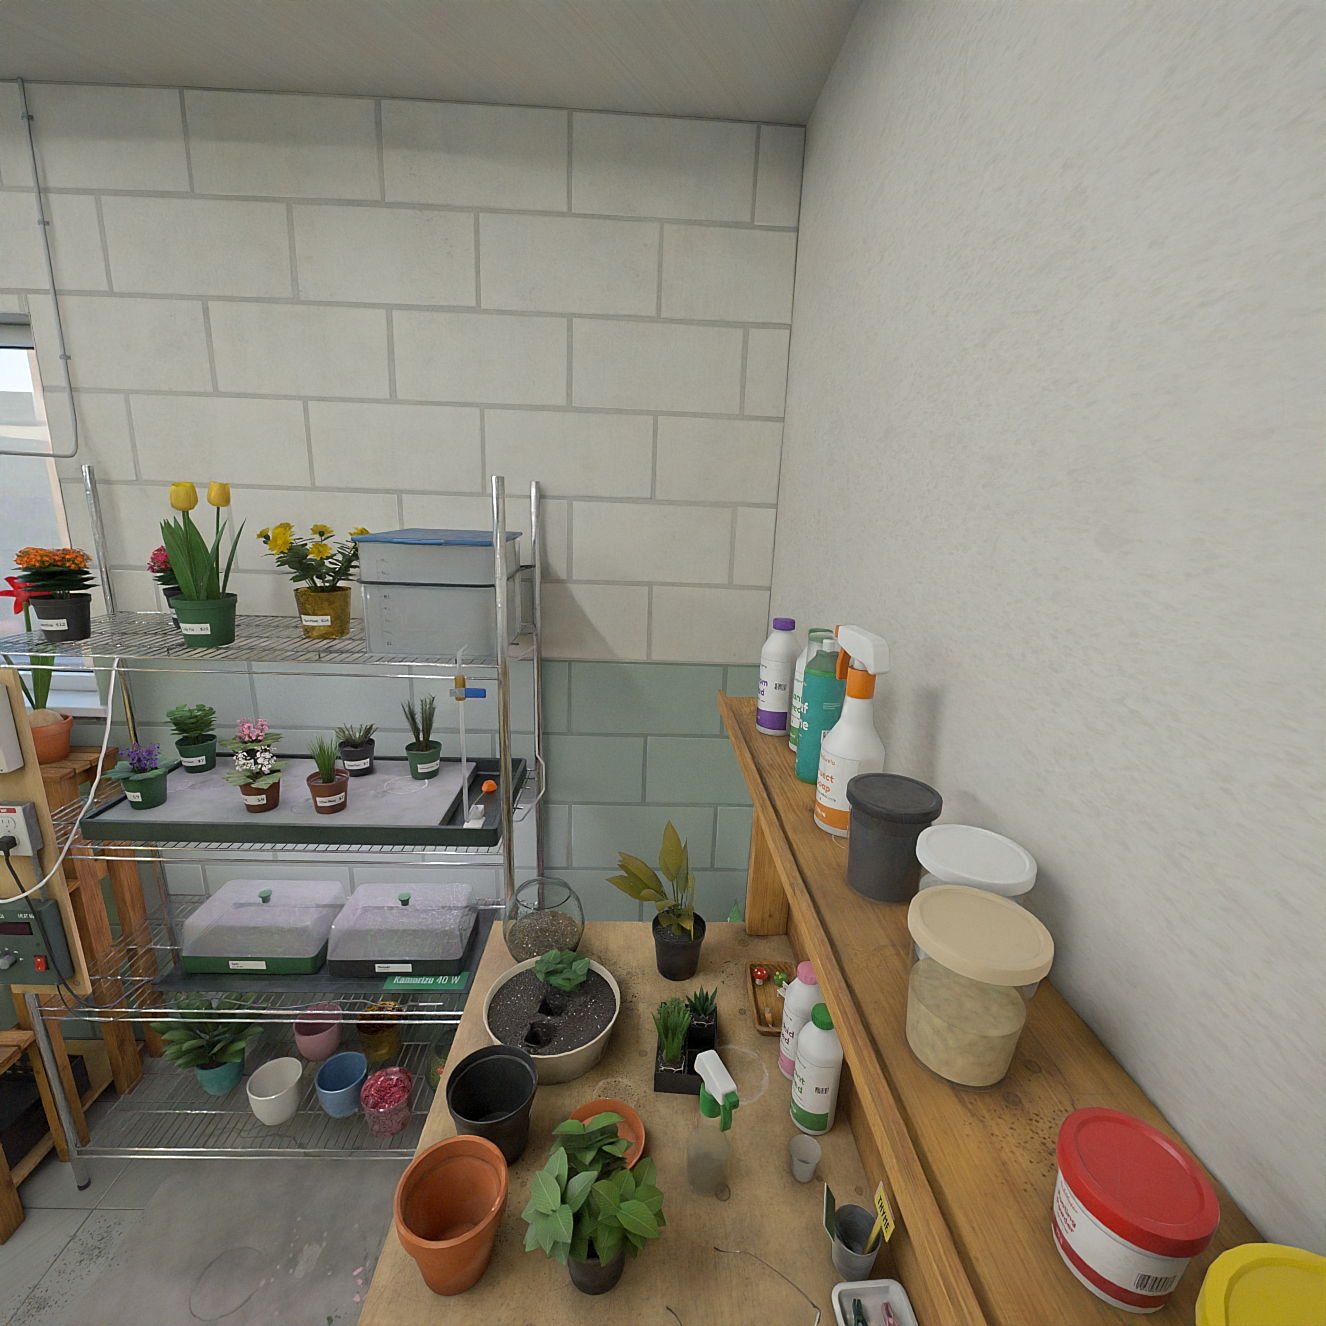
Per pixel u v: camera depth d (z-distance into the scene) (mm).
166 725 1809
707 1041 1109
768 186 1538
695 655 1828
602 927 1410
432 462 1664
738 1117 984
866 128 1086
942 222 797
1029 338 611
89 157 1455
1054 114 576
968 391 725
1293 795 352
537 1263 782
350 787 1617
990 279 683
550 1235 686
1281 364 364
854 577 1098
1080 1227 323
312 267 1537
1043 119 593
